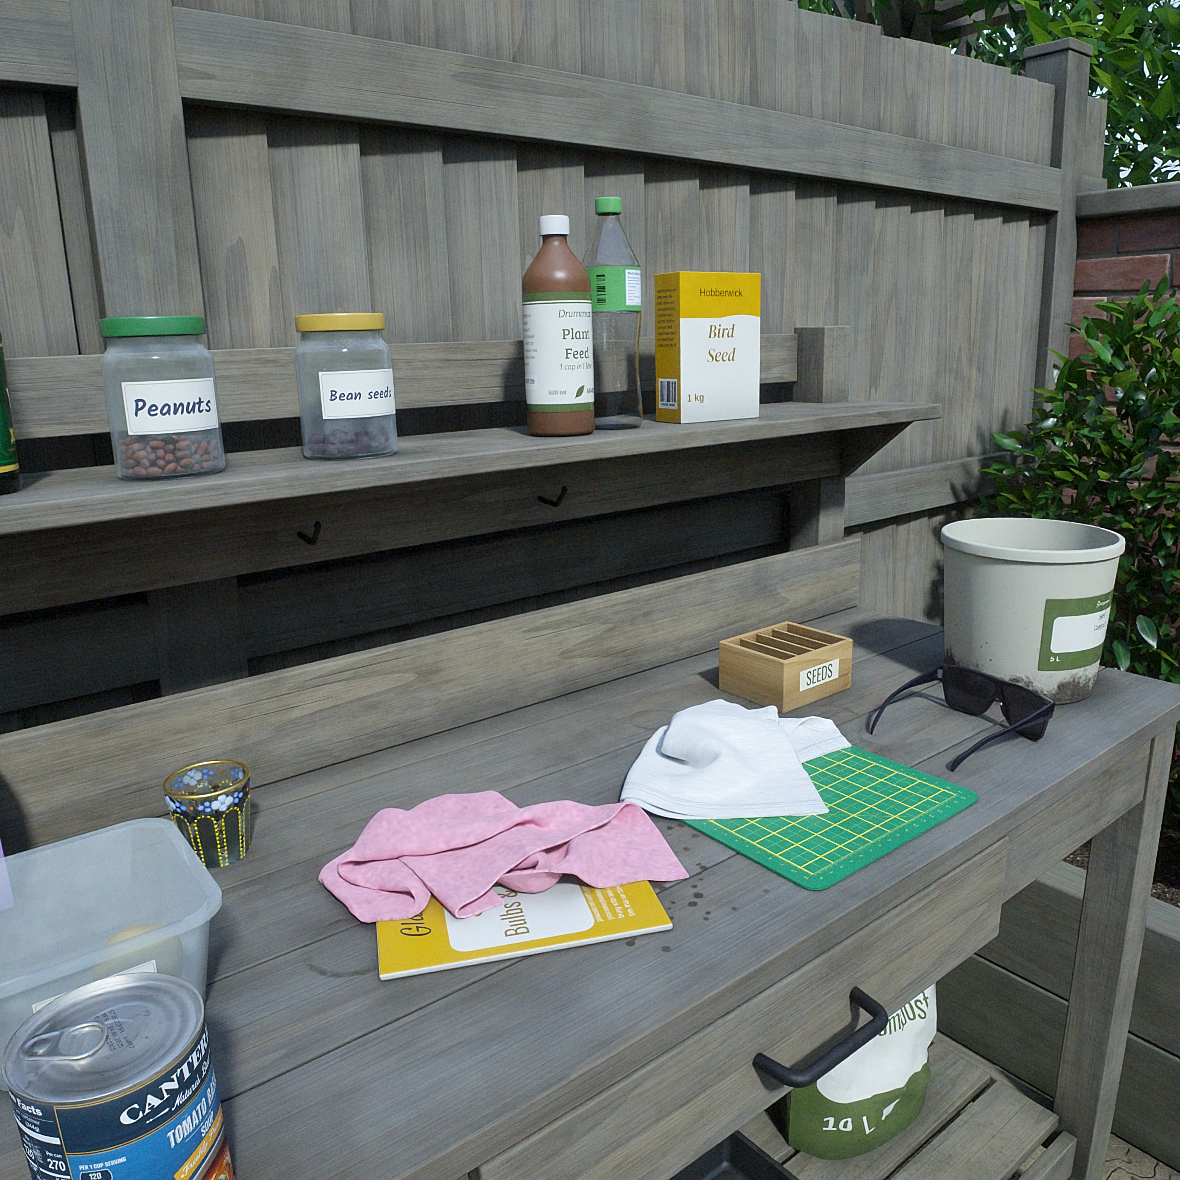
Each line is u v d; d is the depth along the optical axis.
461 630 1.039
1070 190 1.845
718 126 1.254
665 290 1.072
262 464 0.821
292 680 0.920
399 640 1.136
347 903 0.708
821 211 1.445
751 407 1.138
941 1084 1.315
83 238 0.852
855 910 0.701
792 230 1.408
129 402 0.716
